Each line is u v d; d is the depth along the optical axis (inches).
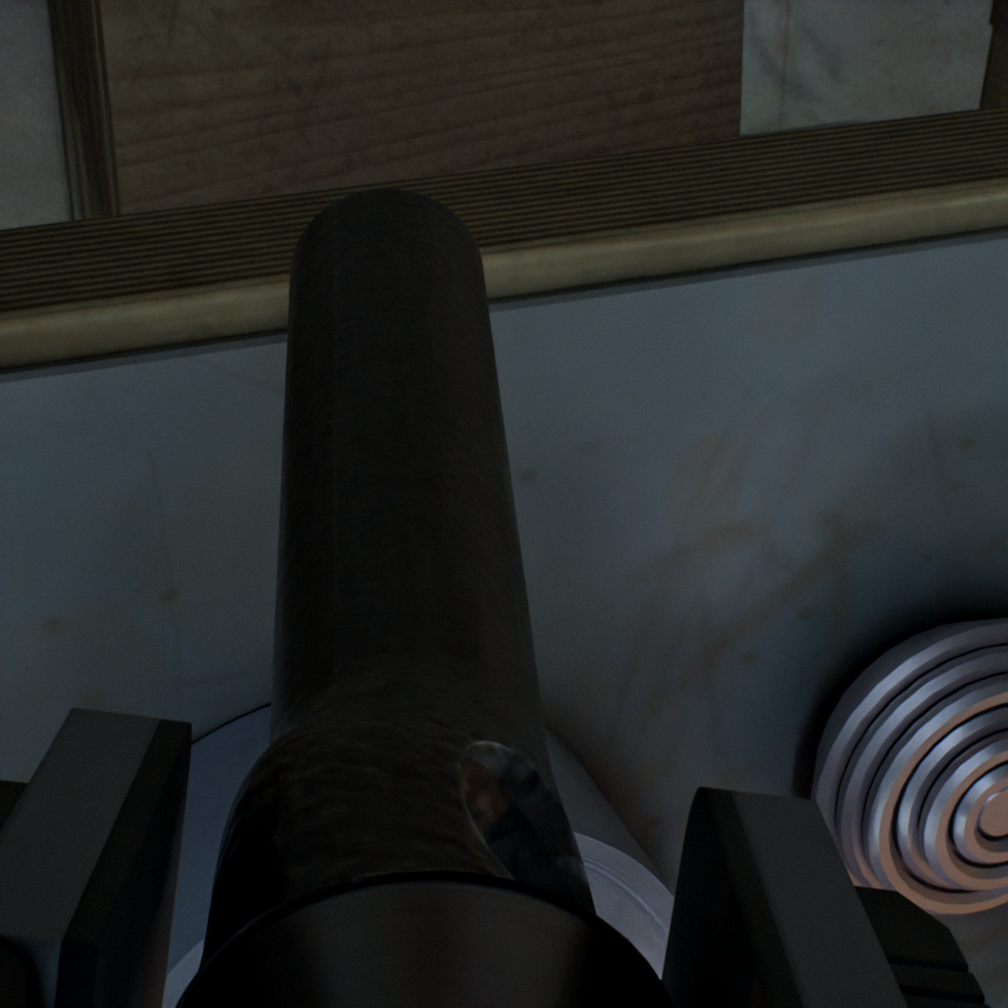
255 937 4.91
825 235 16.18
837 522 17.16
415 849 5.01
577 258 15.55
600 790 17.50
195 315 14.75
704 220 15.86
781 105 52.19
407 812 5.13
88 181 44.03
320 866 4.95
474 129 43.29
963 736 16.97
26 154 46.51
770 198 16.21
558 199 16.16
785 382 16.42
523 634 6.44
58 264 15.06
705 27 44.05
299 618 6.38
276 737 6.04
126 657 15.51
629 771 17.52
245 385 14.92
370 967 4.75
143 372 14.63
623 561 16.62
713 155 16.97
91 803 4.66
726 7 44.02
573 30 43.11
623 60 43.75
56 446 14.64
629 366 15.90
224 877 5.18
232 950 4.94
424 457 6.93
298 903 4.91
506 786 5.74
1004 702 16.99
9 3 45.05
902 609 17.76
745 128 52.12
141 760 4.96
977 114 17.82
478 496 6.88
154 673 15.64
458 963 4.75
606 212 15.95
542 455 15.97
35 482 14.70
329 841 5.02
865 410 16.78
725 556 16.93
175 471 15.02
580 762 17.21
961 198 16.46
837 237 16.22
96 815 4.60
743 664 17.45
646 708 17.30
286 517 7.03
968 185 16.50
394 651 6.00
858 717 17.06
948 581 17.80
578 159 16.87
